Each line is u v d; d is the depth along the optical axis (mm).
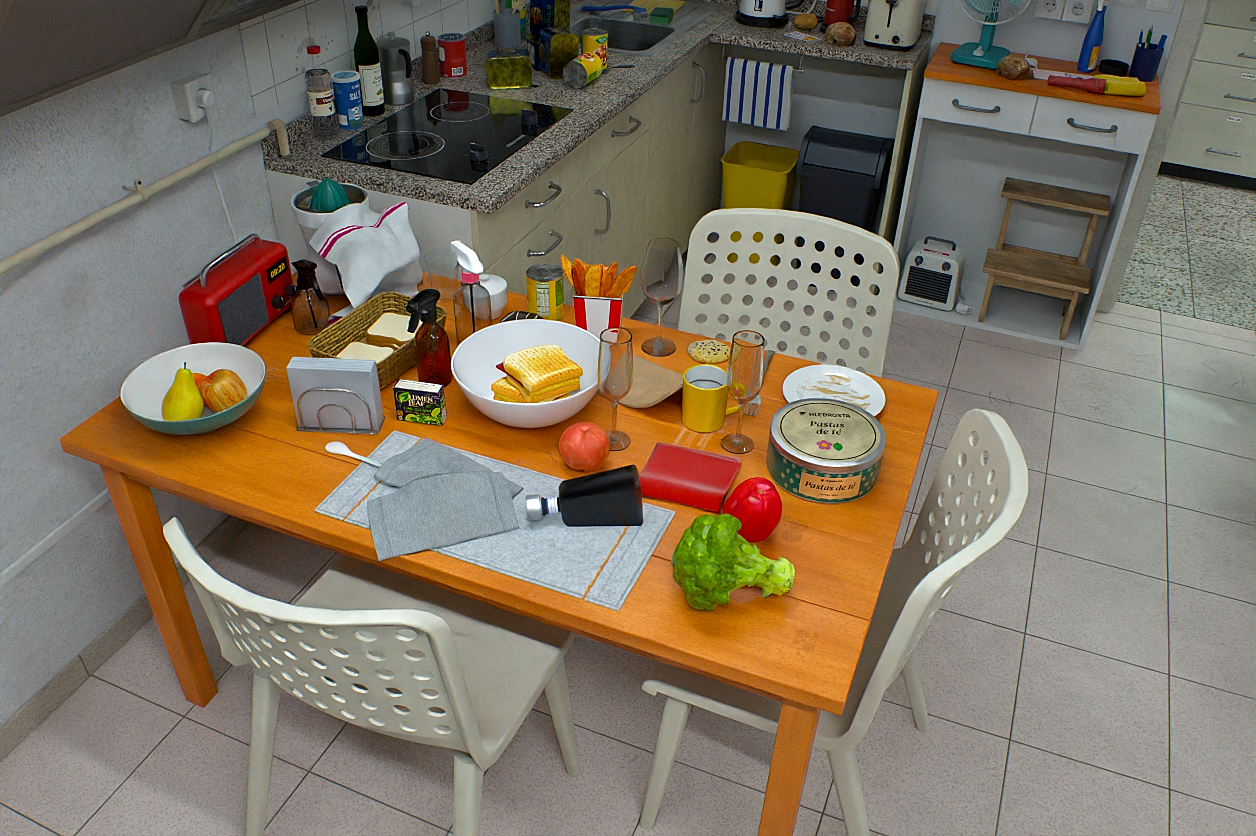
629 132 2856
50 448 2023
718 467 1726
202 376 1819
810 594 1498
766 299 3711
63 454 2058
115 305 2092
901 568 1925
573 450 1674
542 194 2529
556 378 1773
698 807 2035
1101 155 3395
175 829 1965
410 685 1434
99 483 2169
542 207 2548
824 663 1393
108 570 2255
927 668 2334
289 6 2340
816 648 1414
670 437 1801
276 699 1767
